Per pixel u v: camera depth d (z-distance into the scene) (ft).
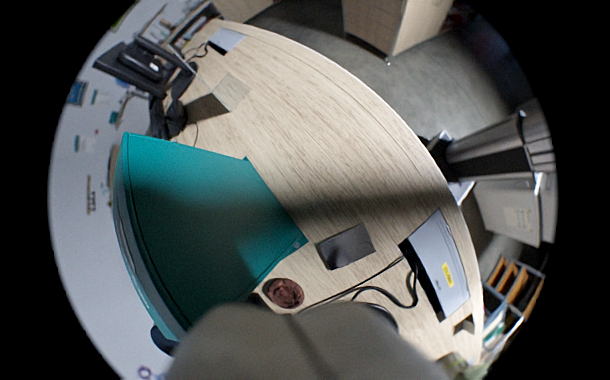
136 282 0.227
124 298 2.613
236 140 1.030
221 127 1.069
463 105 2.502
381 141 0.783
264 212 0.710
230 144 1.046
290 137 0.922
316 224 0.907
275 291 0.967
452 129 2.796
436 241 0.706
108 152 4.337
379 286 0.816
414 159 0.733
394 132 0.756
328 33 3.530
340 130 0.842
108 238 3.330
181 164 0.408
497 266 2.013
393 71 3.150
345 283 0.875
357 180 0.834
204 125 1.128
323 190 0.887
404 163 0.754
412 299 0.747
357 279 0.854
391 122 0.755
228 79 1.050
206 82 1.137
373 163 0.805
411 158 0.738
